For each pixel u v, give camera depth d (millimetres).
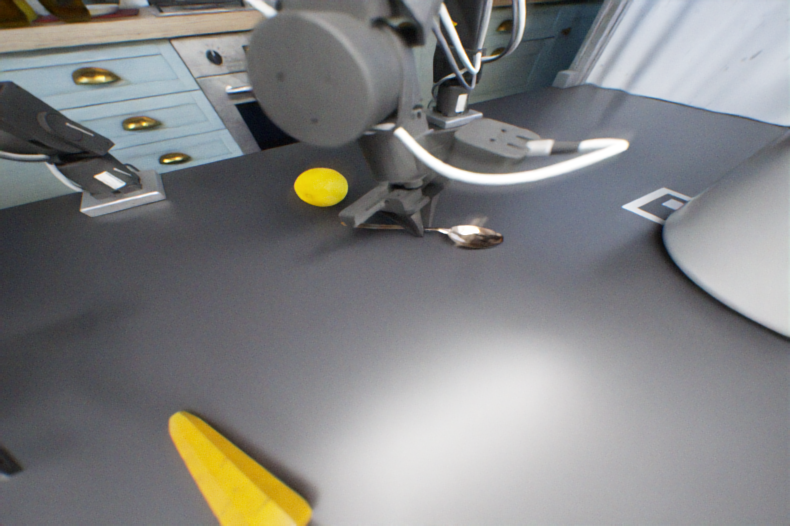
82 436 178
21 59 611
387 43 126
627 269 263
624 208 328
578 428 174
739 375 193
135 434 178
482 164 163
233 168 424
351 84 110
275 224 325
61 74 660
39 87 661
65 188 856
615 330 219
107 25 606
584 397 186
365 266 275
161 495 157
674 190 351
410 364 205
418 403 186
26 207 364
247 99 876
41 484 162
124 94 736
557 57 1351
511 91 1389
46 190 838
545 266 268
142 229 325
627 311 231
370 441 172
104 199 346
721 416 176
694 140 447
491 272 265
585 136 468
